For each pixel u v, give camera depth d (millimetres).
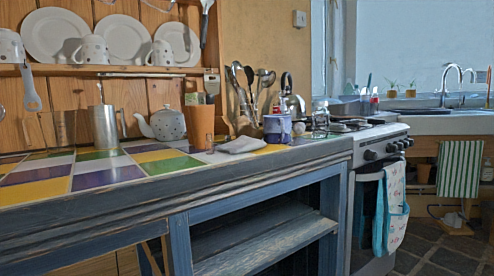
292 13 1409
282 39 1388
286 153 645
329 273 933
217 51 994
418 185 1558
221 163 545
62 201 366
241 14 1210
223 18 1155
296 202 1054
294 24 1410
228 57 1197
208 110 698
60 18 776
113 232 428
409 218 2006
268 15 1309
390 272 1396
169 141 897
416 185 1561
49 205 357
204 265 669
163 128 861
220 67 992
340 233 883
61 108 819
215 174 524
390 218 935
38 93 776
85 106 861
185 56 1043
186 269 525
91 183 439
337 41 1881
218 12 957
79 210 382
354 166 856
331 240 905
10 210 330
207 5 911
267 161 608
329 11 1828
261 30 1293
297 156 671
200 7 1070
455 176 1443
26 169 559
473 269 1357
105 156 671
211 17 999
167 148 758
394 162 1089
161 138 889
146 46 939
